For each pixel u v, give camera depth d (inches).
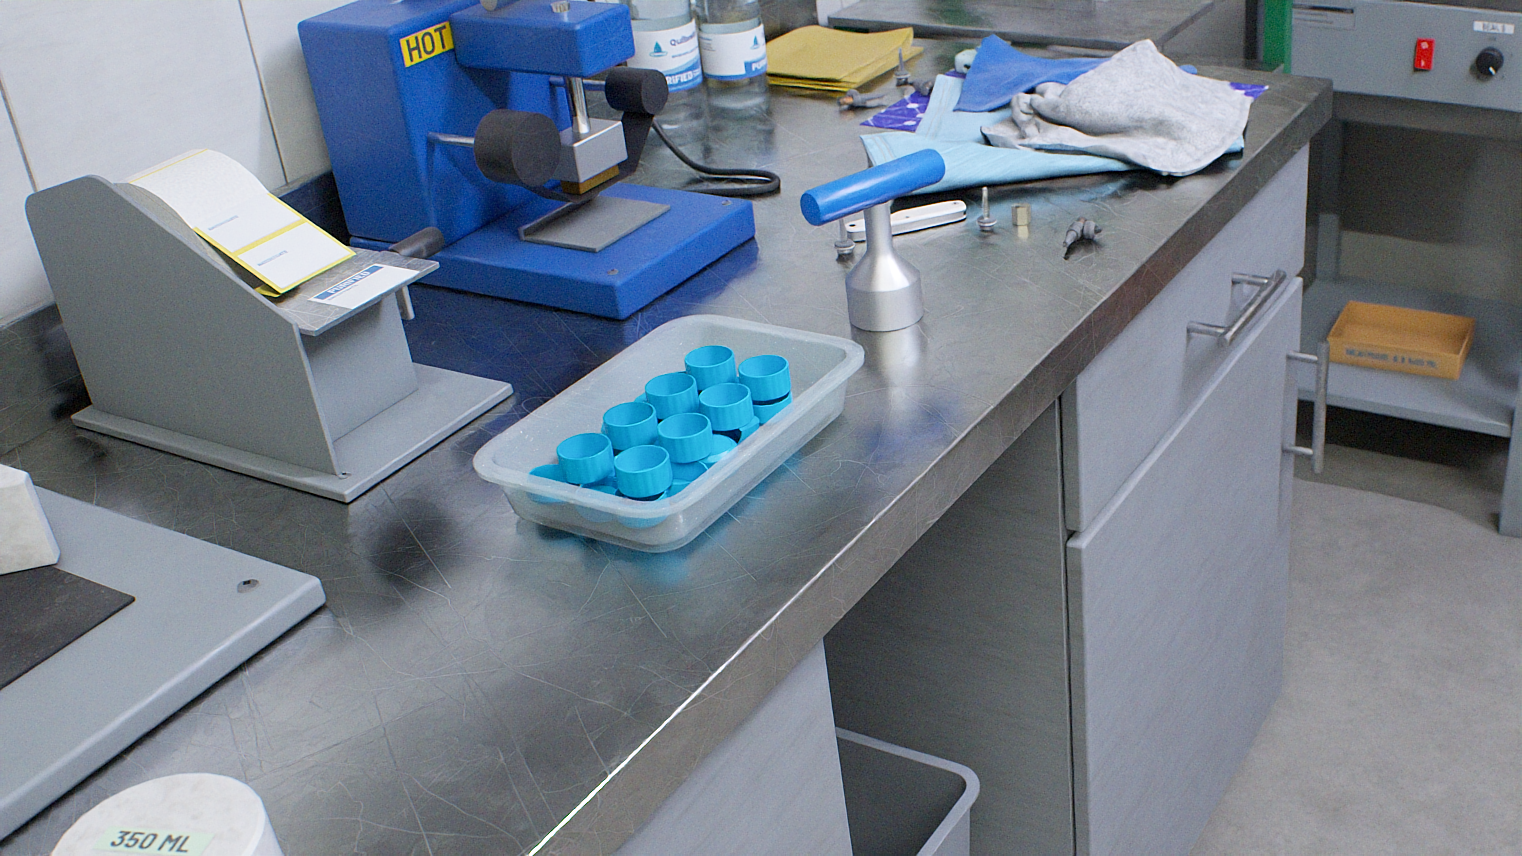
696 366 38.85
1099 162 52.34
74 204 37.19
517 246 46.98
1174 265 49.12
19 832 27.73
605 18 44.08
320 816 27.88
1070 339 43.07
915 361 41.89
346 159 46.73
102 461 39.53
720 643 31.79
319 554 35.27
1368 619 87.92
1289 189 61.11
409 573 34.45
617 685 30.78
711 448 36.51
